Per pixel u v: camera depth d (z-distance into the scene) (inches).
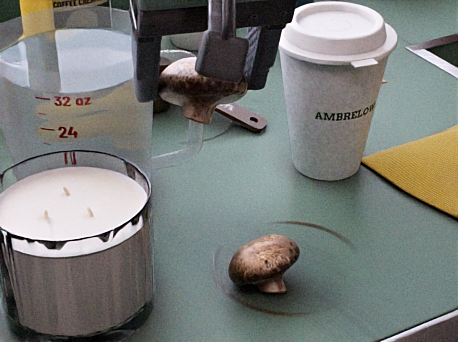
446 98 34.08
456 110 33.30
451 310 24.14
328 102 27.40
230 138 31.65
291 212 27.90
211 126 32.36
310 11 28.41
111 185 23.67
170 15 17.29
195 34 37.07
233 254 26.15
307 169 29.34
